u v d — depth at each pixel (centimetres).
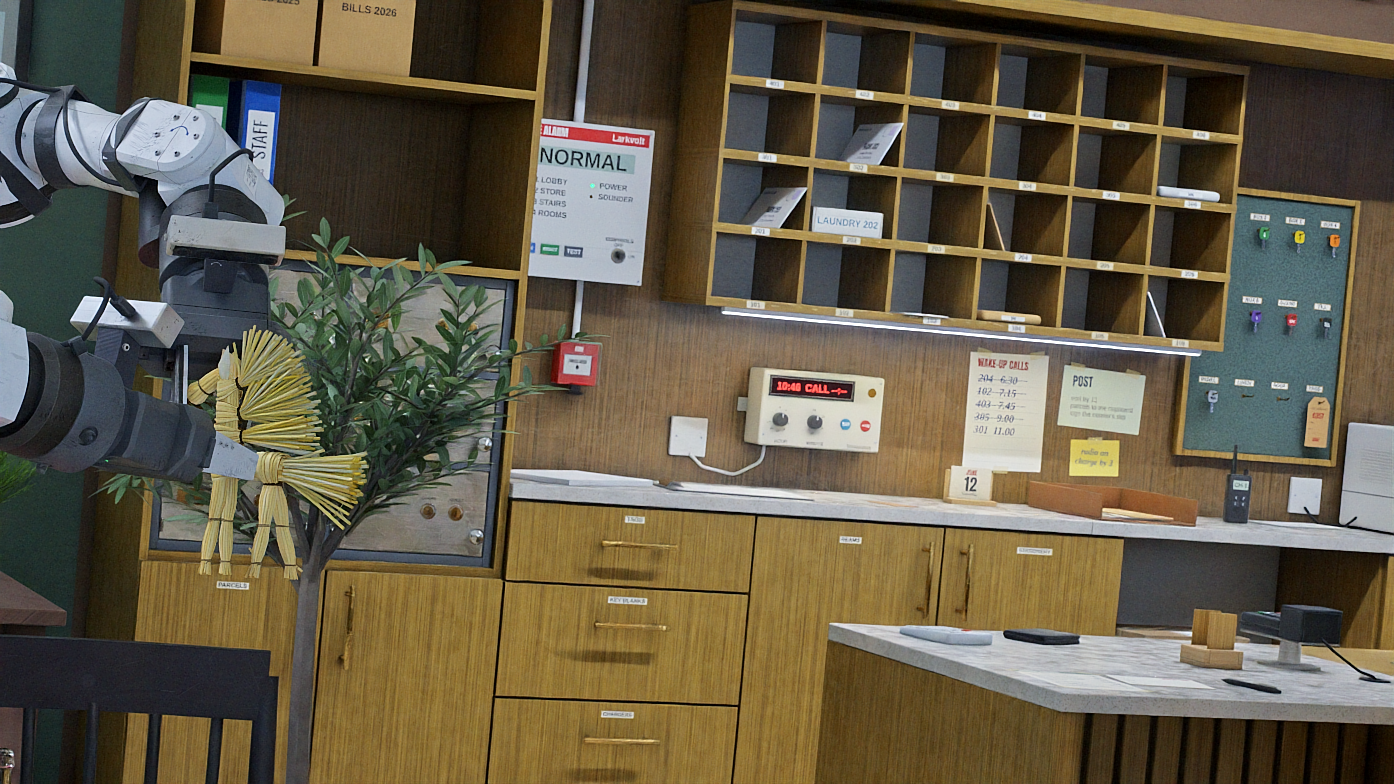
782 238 703.4
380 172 691.5
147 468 237.4
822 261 731.1
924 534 697.6
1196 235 755.4
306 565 401.3
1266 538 730.0
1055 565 710.4
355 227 690.1
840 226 705.1
